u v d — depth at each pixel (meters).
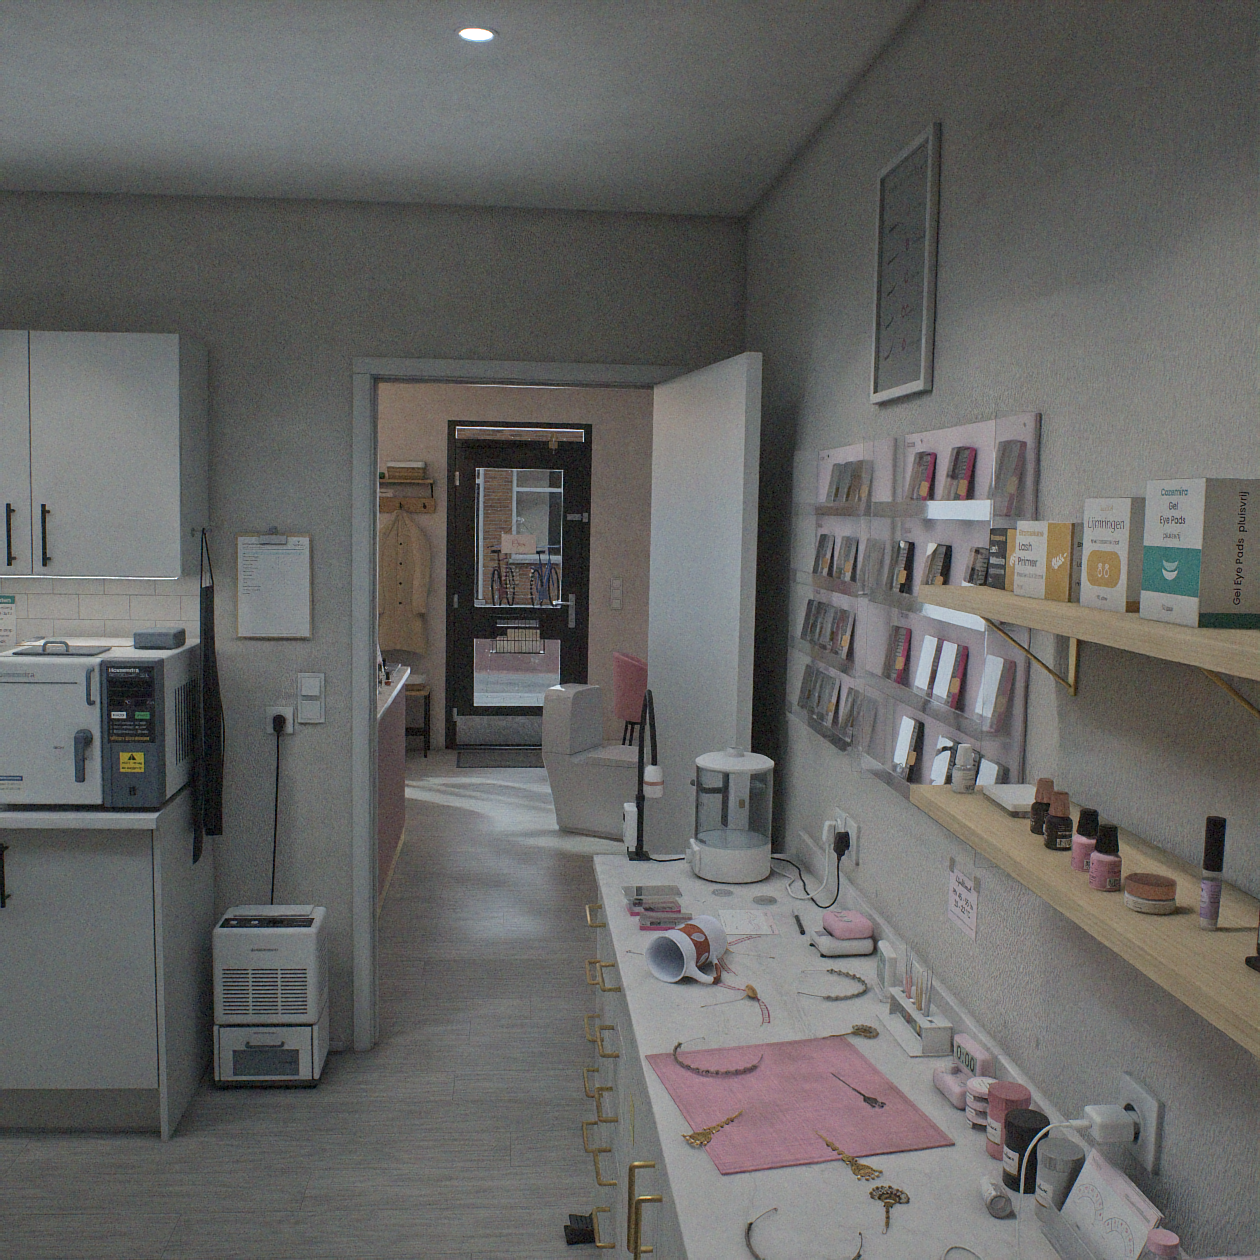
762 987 2.153
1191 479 1.056
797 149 3.078
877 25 2.272
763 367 3.550
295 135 3.036
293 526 3.777
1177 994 0.970
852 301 2.619
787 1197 1.484
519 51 2.448
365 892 3.892
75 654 3.269
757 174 3.319
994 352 1.838
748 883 2.760
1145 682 1.387
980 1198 1.486
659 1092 1.752
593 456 8.809
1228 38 1.223
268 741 3.831
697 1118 1.670
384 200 3.684
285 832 3.863
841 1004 2.083
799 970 2.237
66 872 3.237
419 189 3.548
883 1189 1.498
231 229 3.678
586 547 8.865
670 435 3.646
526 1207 3.068
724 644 3.151
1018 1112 1.526
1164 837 1.340
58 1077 3.285
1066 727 1.586
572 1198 3.114
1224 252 1.234
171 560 3.430
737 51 2.424
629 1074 2.144
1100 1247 1.318
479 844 6.413
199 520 3.633
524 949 4.896
